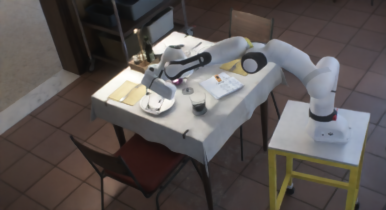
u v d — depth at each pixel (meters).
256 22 3.375
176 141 2.667
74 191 3.380
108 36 4.364
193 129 2.618
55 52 4.821
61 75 4.494
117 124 2.943
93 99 2.954
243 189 3.232
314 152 2.369
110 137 3.769
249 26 3.424
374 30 4.515
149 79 2.610
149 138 2.795
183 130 2.620
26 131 3.935
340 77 4.032
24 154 3.725
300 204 3.088
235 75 2.950
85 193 3.355
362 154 2.694
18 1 5.806
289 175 3.014
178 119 2.694
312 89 2.189
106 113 2.945
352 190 2.400
